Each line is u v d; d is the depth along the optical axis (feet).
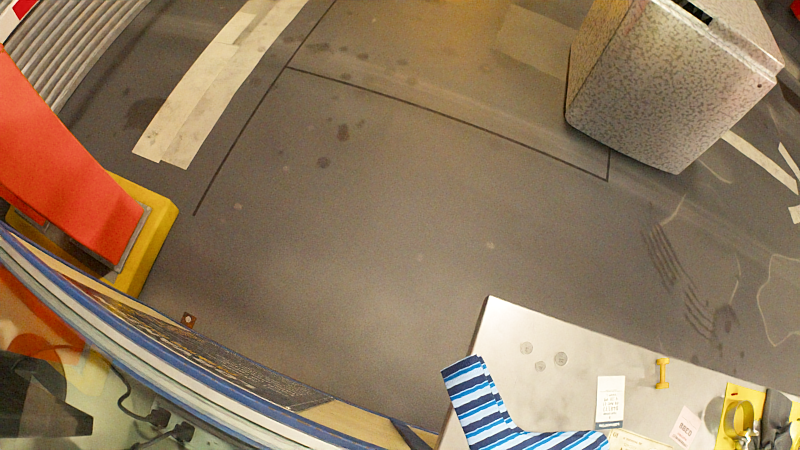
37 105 2.431
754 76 3.634
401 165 5.787
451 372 1.858
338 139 5.862
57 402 1.336
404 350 4.875
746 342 5.205
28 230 4.479
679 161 5.745
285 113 5.967
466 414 1.757
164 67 6.203
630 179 6.101
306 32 6.652
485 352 1.884
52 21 4.626
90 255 4.489
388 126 6.012
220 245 5.141
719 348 5.141
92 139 5.569
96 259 4.481
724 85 4.021
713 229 5.947
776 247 6.004
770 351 5.164
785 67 8.870
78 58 5.694
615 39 4.516
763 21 3.692
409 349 4.884
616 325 5.183
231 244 5.161
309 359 4.733
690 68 4.102
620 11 4.425
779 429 1.740
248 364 3.677
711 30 3.538
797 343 5.252
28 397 1.153
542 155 6.075
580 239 5.613
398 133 5.980
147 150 5.562
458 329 5.020
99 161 5.430
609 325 5.176
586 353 1.912
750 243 5.947
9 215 4.513
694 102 4.532
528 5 7.512
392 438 2.386
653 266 5.565
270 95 6.076
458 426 1.746
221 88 6.074
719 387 1.868
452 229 5.499
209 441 1.651
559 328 1.952
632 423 1.782
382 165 5.762
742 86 3.877
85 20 5.405
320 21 6.782
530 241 5.533
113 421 1.692
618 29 4.413
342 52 6.512
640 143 5.730
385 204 5.549
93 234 3.813
